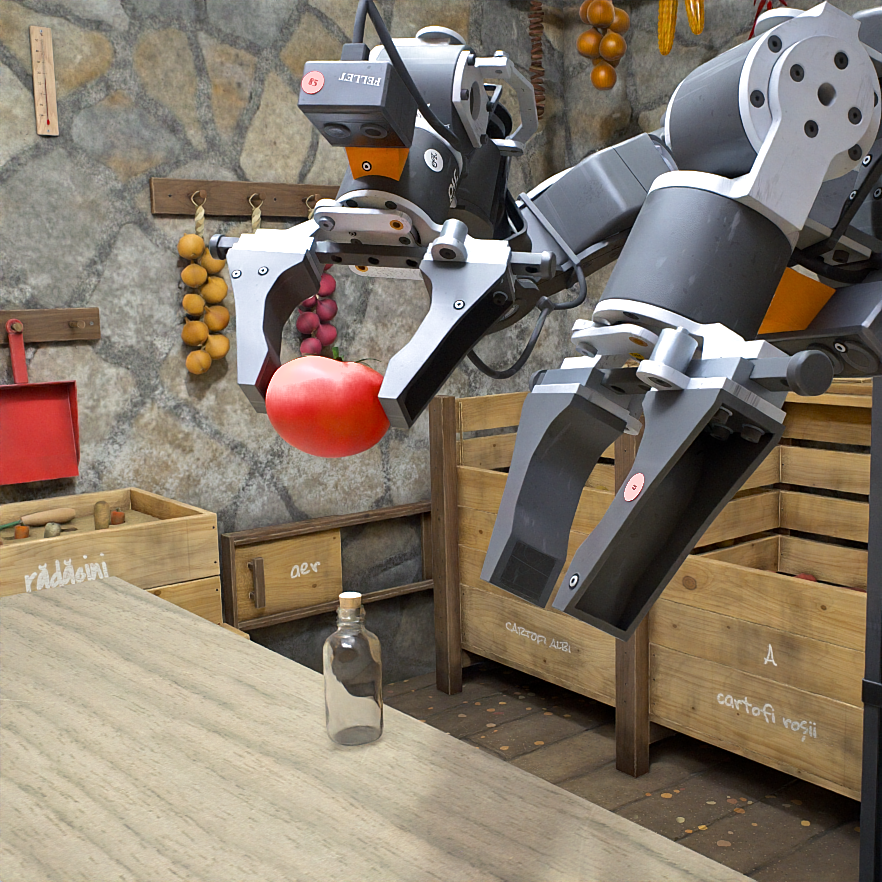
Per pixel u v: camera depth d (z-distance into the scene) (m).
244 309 0.522
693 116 0.398
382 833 0.621
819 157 0.372
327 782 0.688
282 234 0.554
